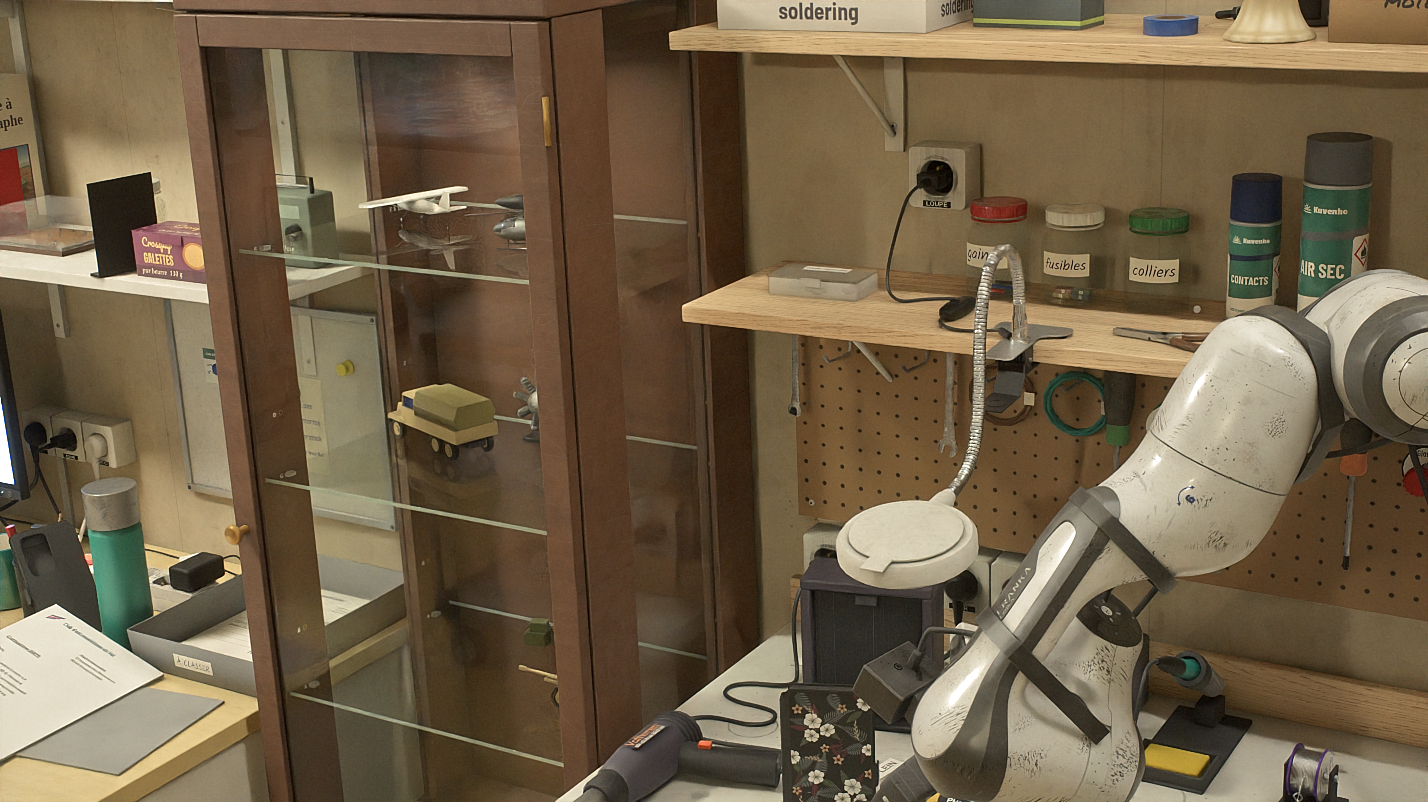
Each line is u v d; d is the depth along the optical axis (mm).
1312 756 1914
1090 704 1450
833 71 2226
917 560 1681
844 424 2309
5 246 2802
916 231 2227
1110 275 2117
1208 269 2057
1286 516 2050
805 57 2240
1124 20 1959
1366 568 2020
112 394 3052
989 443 2213
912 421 2259
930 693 1444
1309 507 2034
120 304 2984
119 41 2827
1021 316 1896
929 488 2272
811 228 2299
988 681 1403
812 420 2332
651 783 1999
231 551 3006
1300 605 2106
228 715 2476
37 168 2931
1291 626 2118
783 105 2273
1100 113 2072
